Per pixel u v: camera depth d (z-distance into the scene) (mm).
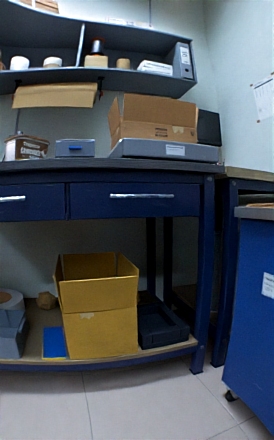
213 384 816
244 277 647
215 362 945
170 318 984
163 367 985
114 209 753
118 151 796
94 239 1462
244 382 585
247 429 560
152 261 1495
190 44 1223
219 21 1386
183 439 544
